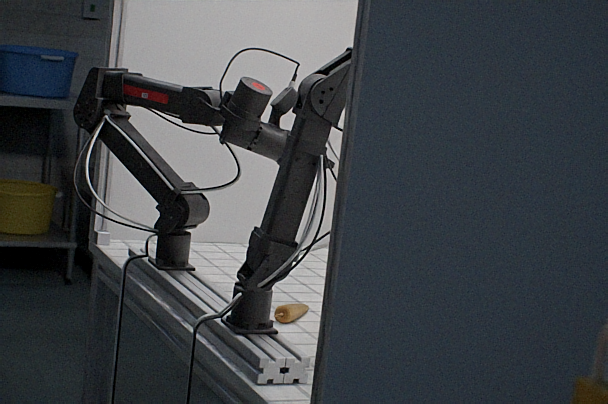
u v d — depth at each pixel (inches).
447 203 64.16
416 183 63.25
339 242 62.43
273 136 88.74
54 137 255.18
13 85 226.38
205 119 88.58
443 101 62.96
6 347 191.85
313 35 111.12
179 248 91.63
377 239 62.99
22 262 247.27
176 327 84.79
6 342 194.35
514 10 63.55
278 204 76.54
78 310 217.31
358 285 63.07
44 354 190.59
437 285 64.84
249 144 88.49
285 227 76.88
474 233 65.11
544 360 68.33
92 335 106.24
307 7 110.41
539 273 67.14
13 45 235.74
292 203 76.71
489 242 65.56
